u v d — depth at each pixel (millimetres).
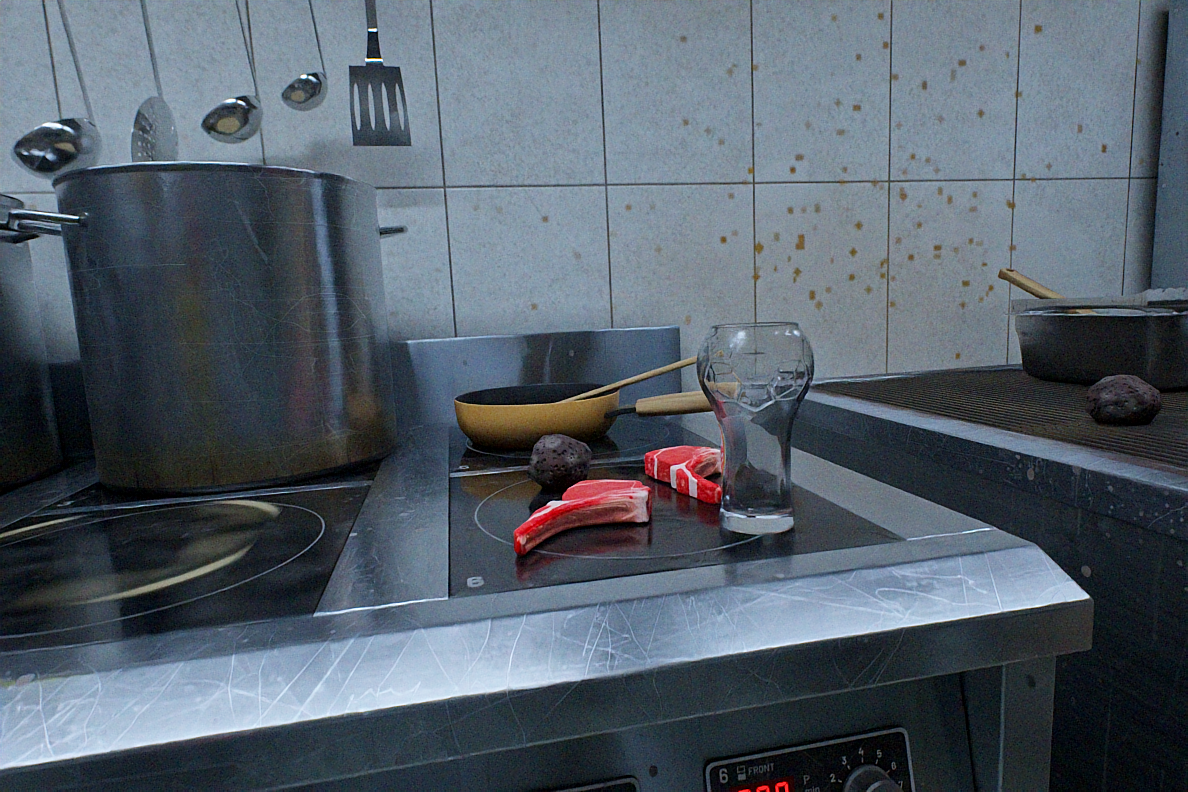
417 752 329
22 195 928
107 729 310
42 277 945
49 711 316
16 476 733
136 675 333
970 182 1213
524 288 1080
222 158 971
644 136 1087
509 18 1024
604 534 496
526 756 398
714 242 1132
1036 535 575
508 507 574
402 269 1039
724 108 1107
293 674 337
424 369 1018
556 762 400
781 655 363
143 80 939
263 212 653
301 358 686
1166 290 830
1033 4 1193
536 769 398
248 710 320
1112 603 511
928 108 1179
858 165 1166
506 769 395
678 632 368
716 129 1109
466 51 1018
